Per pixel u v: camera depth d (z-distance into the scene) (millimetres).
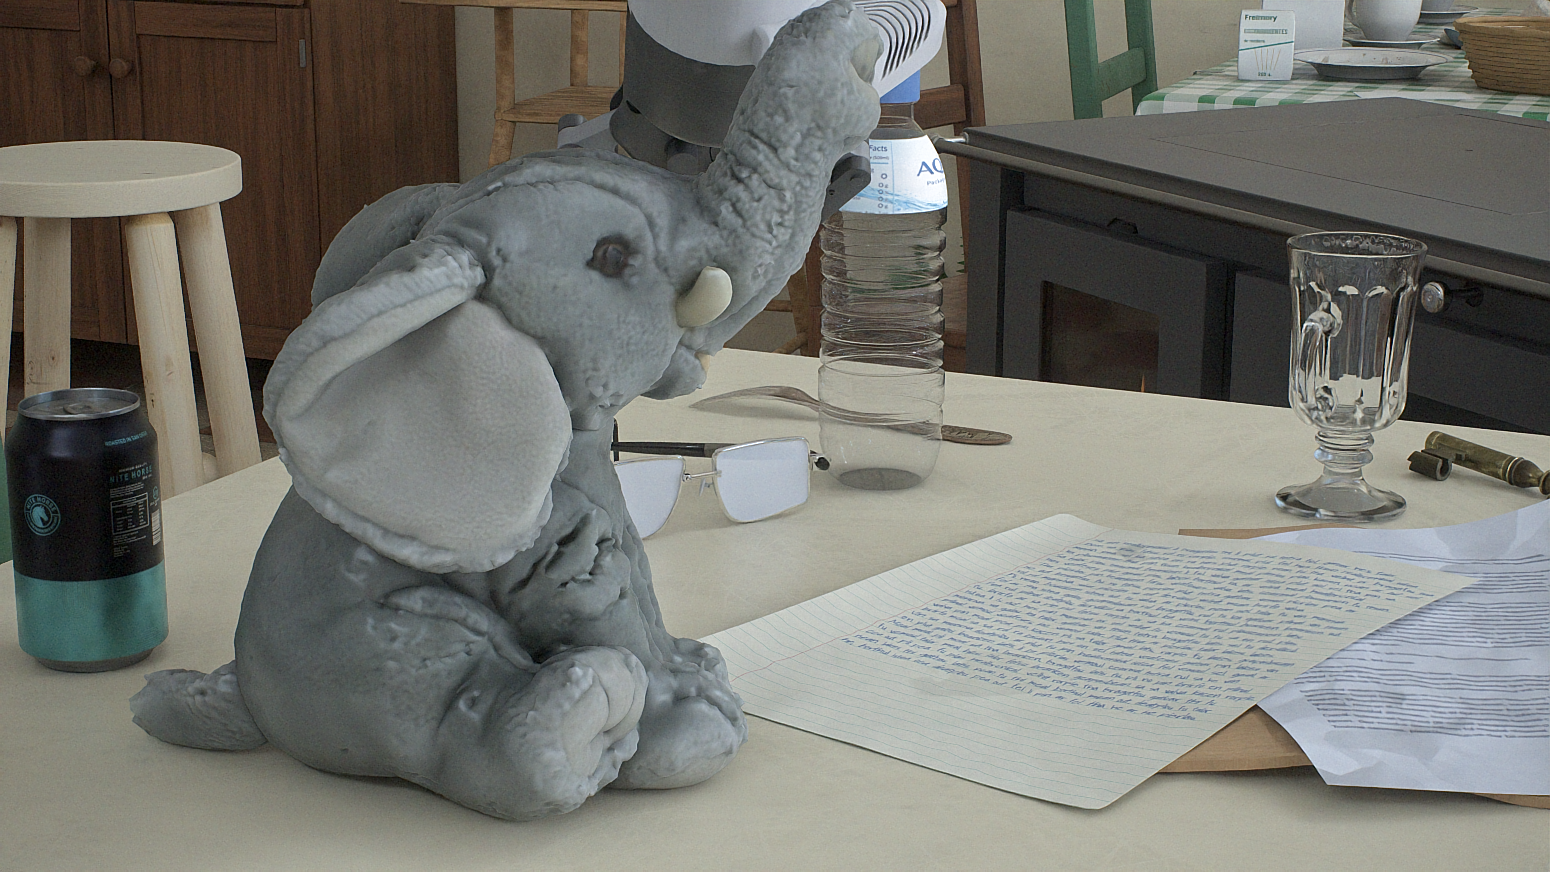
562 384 864
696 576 1146
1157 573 1139
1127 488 1288
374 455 844
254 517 1233
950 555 1158
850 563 1166
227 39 4256
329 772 921
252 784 912
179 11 4273
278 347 4349
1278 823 882
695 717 894
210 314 3383
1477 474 1316
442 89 4591
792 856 854
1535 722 958
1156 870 844
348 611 869
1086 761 928
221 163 3242
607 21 4496
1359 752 912
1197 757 921
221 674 921
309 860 849
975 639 1064
